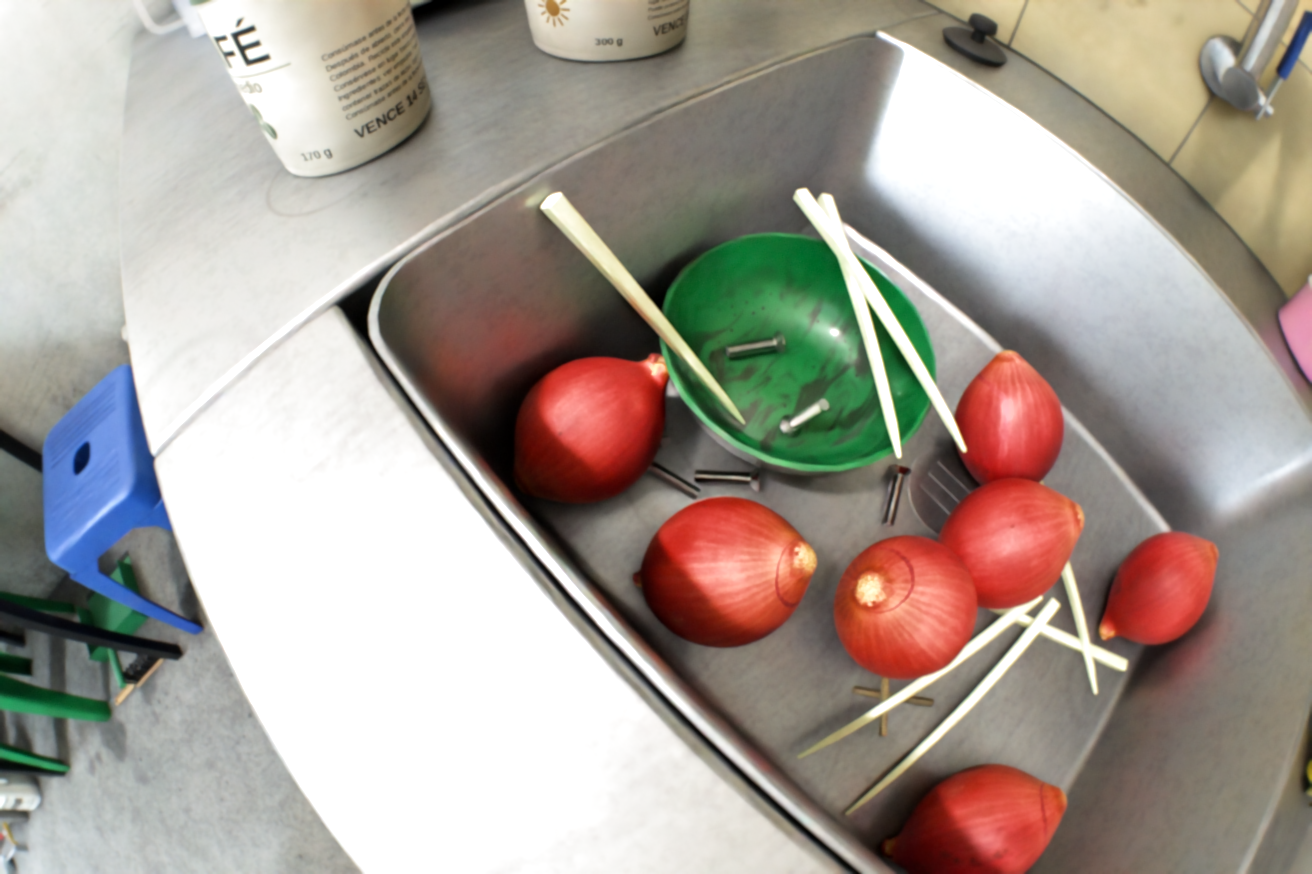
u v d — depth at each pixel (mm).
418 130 203
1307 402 141
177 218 191
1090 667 226
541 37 222
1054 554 204
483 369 238
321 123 167
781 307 327
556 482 249
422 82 194
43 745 678
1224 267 182
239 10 111
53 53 345
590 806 98
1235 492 205
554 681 111
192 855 653
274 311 159
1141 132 230
